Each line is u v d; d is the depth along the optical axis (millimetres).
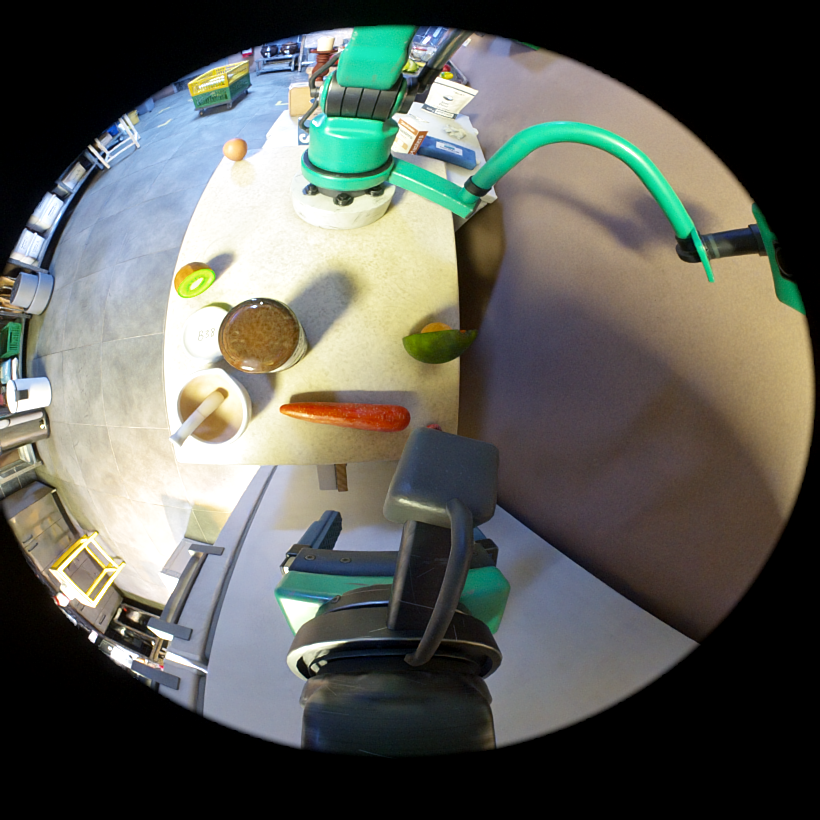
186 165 673
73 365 682
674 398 199
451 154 343
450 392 348
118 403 861
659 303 204
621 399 292
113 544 800
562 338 411
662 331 209
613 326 295
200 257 231
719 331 118
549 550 338
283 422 294
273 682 76
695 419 164
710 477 125
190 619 131
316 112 180
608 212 226
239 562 297
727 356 112
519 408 548
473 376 748
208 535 1088
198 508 1065
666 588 110
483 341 684
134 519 905
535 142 97
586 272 322
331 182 184
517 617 197
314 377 298
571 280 361
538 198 363
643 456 244
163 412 972
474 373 742
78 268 545
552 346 439
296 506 533
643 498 227
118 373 846
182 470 1027
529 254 452
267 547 360
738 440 92
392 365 321
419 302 320
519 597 238
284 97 650
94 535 677
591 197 241
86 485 744
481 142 446
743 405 90
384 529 463
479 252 642
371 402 320
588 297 333
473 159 357
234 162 202
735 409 102
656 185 59
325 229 273
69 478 663
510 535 412
